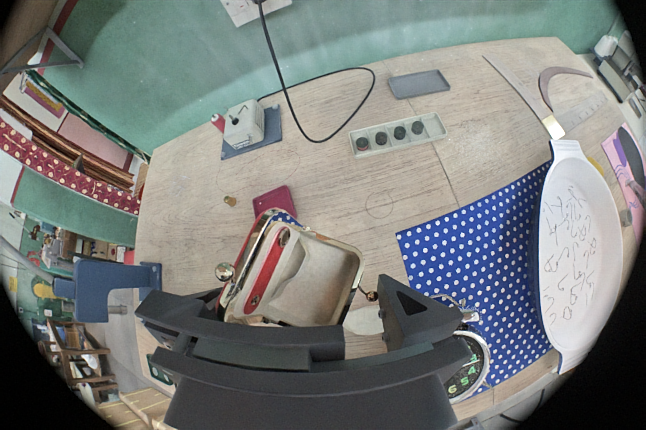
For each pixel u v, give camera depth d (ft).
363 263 0.361
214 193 1.213
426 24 1.094
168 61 1.040
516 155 0.751
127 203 3.241
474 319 0.416
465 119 0.946
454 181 0.827
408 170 0.929
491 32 1.094
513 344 0.348
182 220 1.191
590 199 0.407
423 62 1.232
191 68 1.144
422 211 0.818
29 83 1.786
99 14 0.565
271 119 1.329
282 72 1.349
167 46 0.949
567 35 0.875
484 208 0.715
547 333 0.228
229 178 1.232
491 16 0.964
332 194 0.990
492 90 0.964
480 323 0.481
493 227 0.660
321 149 1.133
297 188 1.061
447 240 0.719
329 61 1.327
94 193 2.507
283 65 1.299
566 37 0.903
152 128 1.515
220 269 0.191
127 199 3.276
